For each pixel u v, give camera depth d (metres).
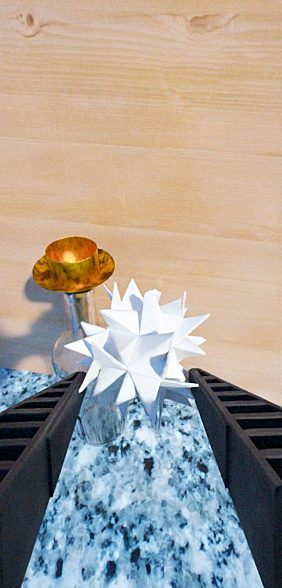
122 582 0.296
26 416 0.082
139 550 0.314
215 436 0.083
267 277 0.286
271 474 0.052
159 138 0.212
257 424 0.076
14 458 0.065
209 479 0.370
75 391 0.101
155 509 0.343
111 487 0.359
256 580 0.301
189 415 0.439
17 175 0.248
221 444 0.077
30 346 0.436
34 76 0.197
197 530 0.329
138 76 0.188
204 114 0.198
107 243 0.285
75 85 0.197
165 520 0.335
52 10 0.174
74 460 0.382
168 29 0.171
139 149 0.220
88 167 0.235
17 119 0.217
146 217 0.259
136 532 0.326
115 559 0.308
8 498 0.050
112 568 0.303
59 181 0.247
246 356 0.379
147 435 0.412
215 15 0.165
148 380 0.103
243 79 0.182
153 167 0.227
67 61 0.189
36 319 0.387
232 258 0.276
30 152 0.233
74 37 0.180
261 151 0.209
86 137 0.219
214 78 0.184
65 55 0.187
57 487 0.357
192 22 0.168
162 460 0.386
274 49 0.171
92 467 0.376
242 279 0.292
